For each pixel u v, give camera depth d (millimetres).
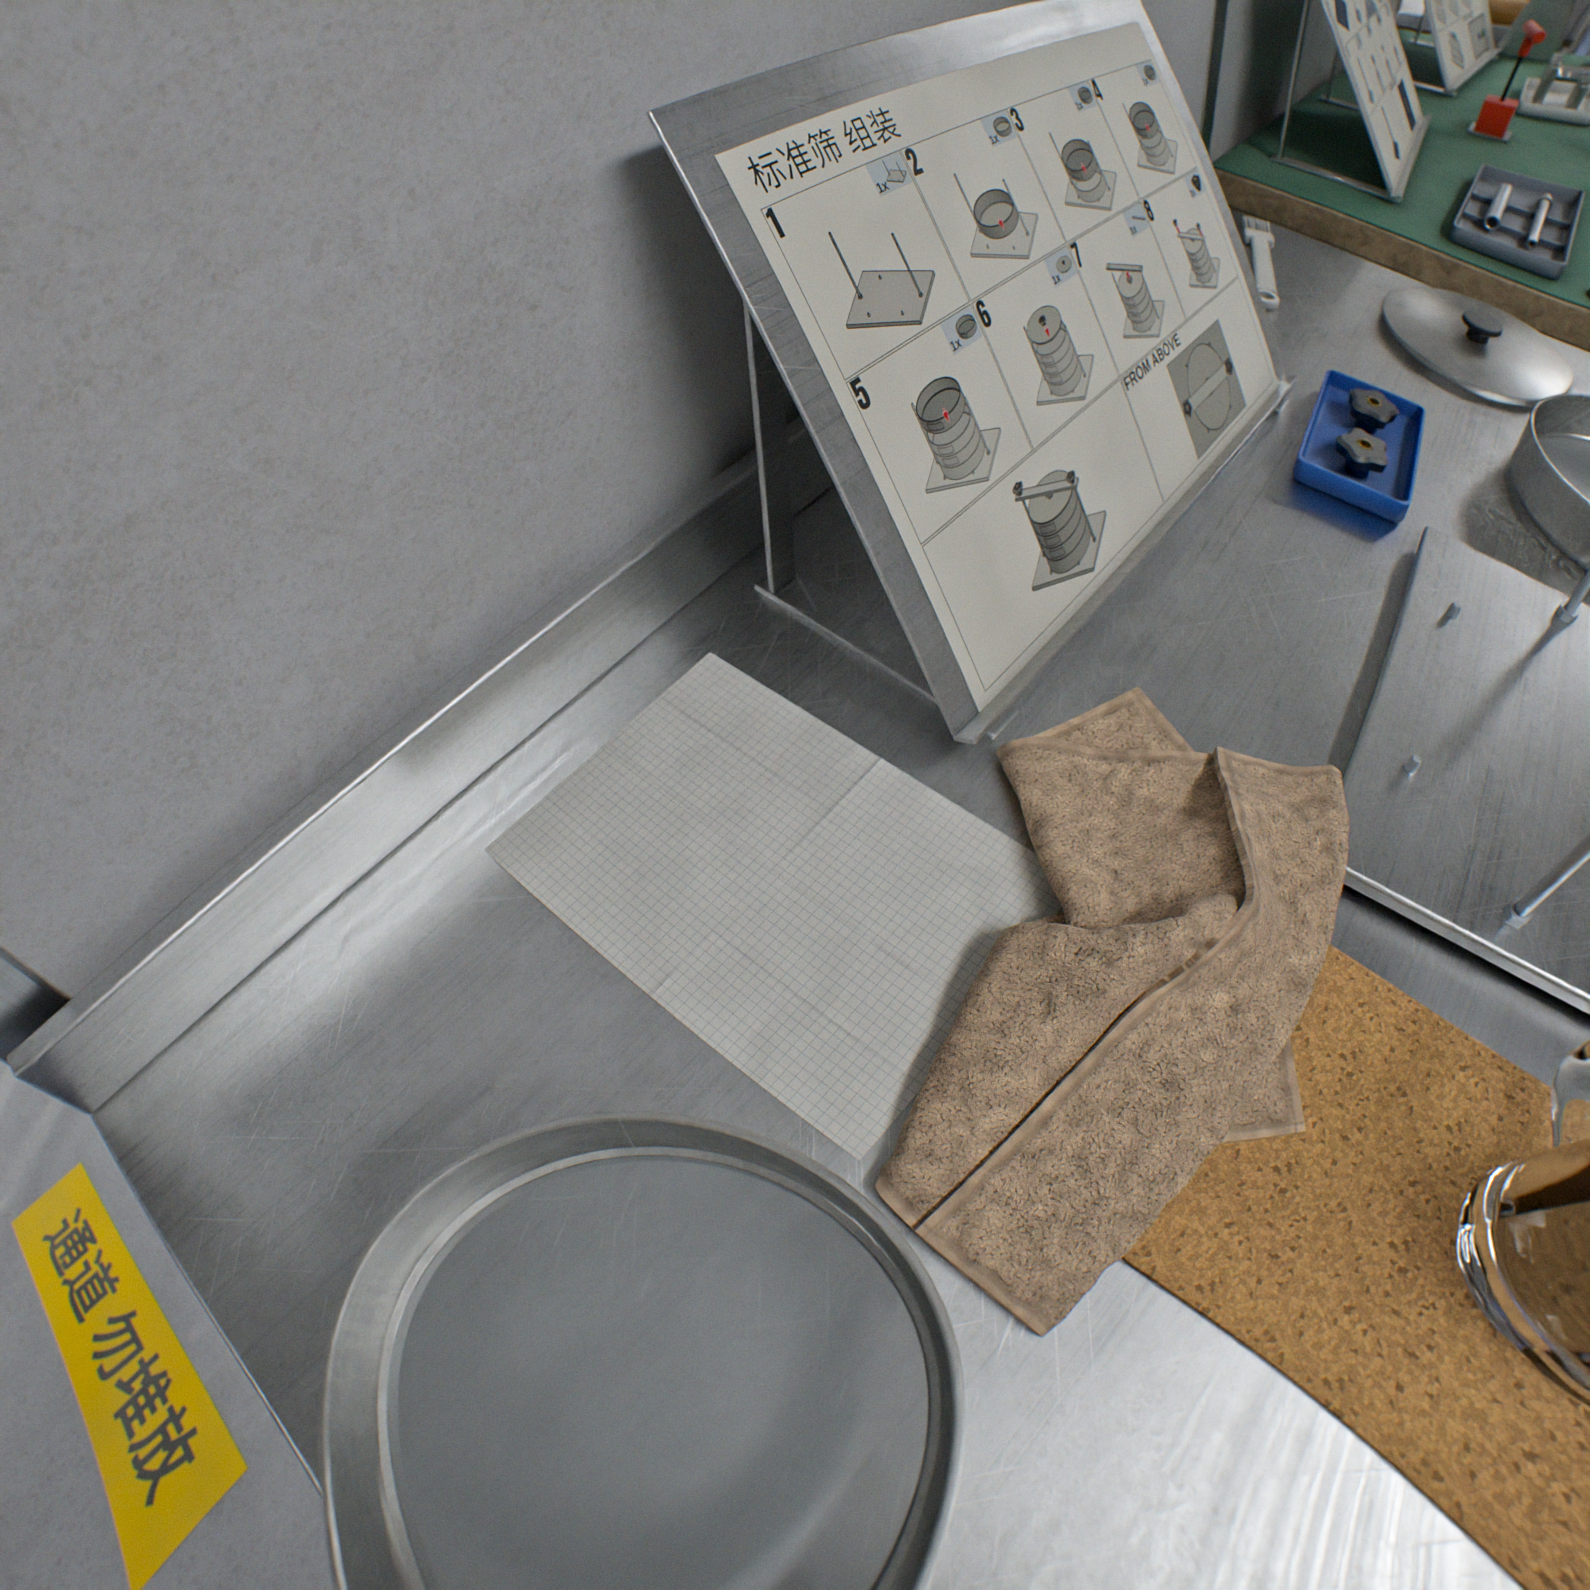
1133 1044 370
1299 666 521
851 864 466
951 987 419
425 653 481
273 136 296
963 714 500
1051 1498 268
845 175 440
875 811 485
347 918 463
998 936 433
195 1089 399
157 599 349
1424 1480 258
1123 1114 355
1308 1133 345
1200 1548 255
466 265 391
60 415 284
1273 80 1107
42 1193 1060
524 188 393
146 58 246
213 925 409
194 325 310
